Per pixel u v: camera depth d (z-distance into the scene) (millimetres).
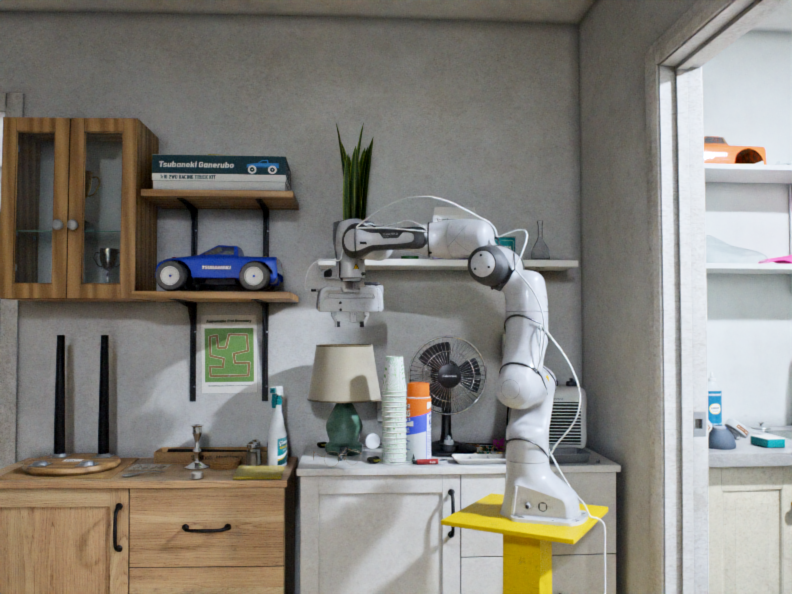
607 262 2388
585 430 2409
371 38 2651
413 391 2269
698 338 1957
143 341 2562
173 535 2148
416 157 2645
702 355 1956
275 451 2329
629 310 2195
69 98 2577
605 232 2407
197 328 2575
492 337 2638
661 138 1971
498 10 2591
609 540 2196
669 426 1943
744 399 2687
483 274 1819
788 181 2671
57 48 2581
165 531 2147
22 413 2528
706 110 2719
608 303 2378
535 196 2667
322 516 2155
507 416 2578
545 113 2680
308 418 2588
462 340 2414
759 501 2146
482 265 1815
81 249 2307
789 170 2484
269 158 2373
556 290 2658
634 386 2153
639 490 2109
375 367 2403
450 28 2670
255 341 2585
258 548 2162
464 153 2656
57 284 2298
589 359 2568
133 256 2316
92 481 2129
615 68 2312
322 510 2156
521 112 2675
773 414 2692
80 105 2579
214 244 2590
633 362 2162
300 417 2586
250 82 2619
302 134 2623
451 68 2665
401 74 2653
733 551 2136
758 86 2735
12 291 2289
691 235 1966
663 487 1942
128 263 2314
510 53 2681
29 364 2536
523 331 1813
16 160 2308
